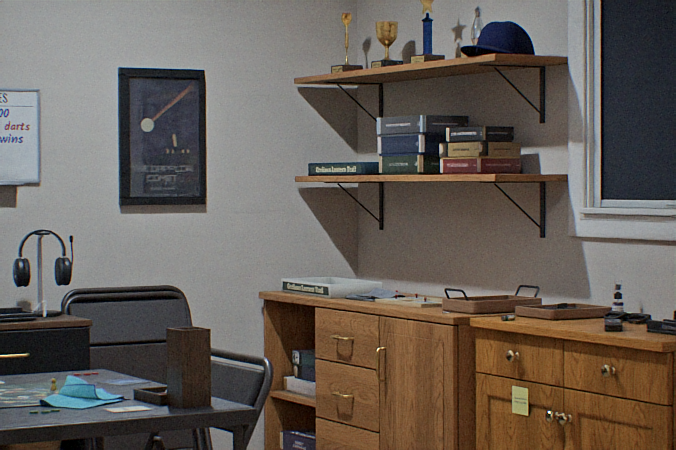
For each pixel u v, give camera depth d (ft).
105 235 18.932
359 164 18.767
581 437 14.567
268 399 19.808
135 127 19.044
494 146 16.929
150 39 19.146
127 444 18.349
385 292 18.480
